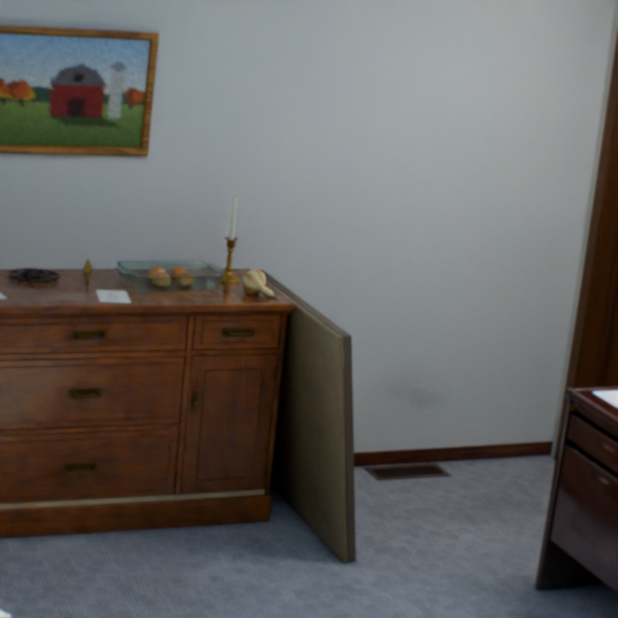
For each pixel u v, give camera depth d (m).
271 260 6.048
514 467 6.625
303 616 5.085
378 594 5.301
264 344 5.597
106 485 5.516
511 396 6.662
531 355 6.640
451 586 5.418
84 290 5.458
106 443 5.469
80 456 5.445
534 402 6.717
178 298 5.480
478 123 6.220
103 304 5.311
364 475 6.367
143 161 5.735
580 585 5.514
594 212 6.457
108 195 5.722
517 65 6.212
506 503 6.219
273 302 5.555
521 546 5.814
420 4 5.974
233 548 5.549
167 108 5.711
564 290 6.609
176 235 5.869
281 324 5.601
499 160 6.305
